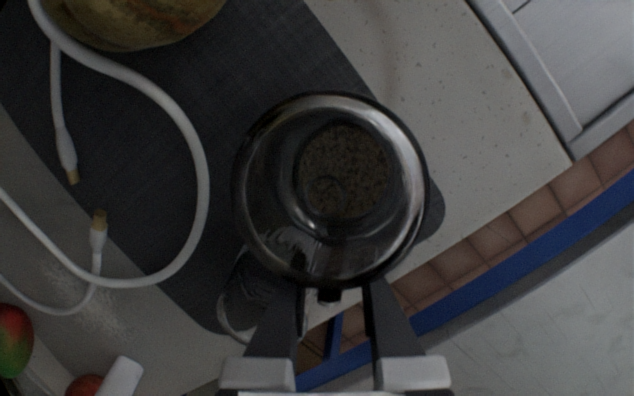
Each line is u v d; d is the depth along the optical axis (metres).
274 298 0.145
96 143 0.240
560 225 0.254
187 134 0.219
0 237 0.305
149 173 0.246
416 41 0.193
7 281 0.332
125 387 0.326
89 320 0.337
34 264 0.313
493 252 1.306
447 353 0.269
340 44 0.198
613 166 1.104
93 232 0.262
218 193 0.247
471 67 0.195
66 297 0.326
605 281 0.226
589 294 0.232
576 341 0.253
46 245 0.285
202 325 0.310
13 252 0.311
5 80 0.224
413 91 0.205
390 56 0.198
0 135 0.249
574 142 0.206
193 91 0.217
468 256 1.325
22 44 0.210
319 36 0.196
